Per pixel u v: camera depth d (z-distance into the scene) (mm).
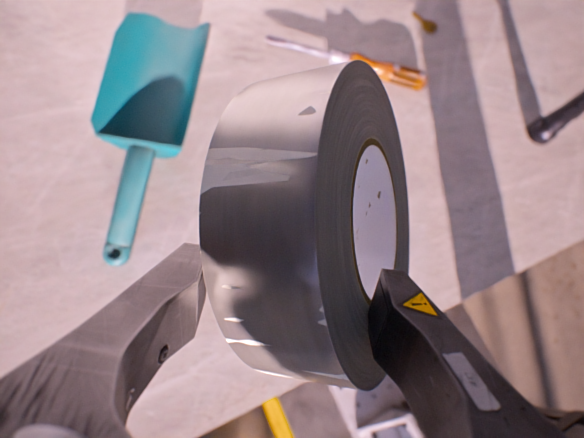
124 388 105
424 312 129
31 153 436
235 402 387
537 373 1191
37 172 430
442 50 588
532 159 548
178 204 444
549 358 1213
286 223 118
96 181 437
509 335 1217
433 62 577
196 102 491
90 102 467
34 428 70
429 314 129
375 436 602
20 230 407
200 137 476
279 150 125
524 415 101
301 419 611
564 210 528
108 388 91
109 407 88
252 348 142
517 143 553
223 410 383
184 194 449
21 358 370
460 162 526
